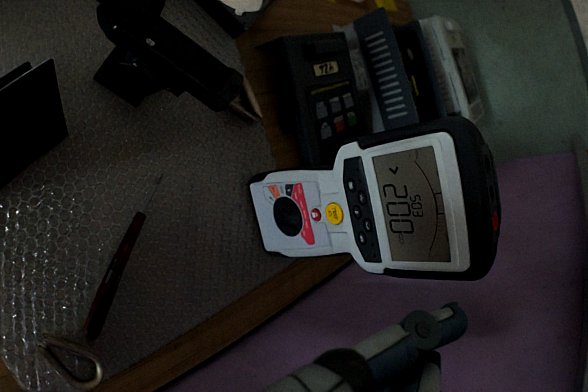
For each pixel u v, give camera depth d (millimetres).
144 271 264
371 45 425
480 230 178
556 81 559
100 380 208
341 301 364
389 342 103
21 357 177
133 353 245
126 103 265
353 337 288
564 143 589
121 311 245
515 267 291
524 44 585
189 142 305
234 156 338
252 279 338
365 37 428
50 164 216
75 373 206
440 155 187
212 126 323
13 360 172
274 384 87
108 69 242
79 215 231
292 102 358
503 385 163
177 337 276
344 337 293
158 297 270
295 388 82
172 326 274
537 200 423
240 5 332
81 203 233
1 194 186
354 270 435
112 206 251
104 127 250
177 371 270
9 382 164
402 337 105
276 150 375
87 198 237
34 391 177
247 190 345
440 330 111
